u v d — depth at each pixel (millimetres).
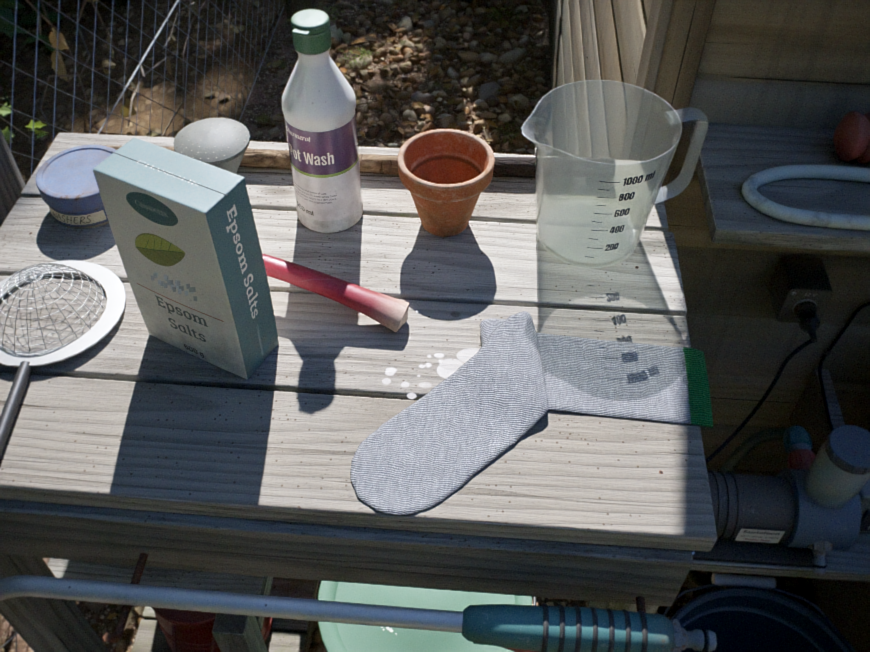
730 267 1089
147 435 676
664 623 625
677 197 1013
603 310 776
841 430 919
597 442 673
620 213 745
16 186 1046
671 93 898
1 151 1007
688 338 747
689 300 1138
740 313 1149
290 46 2632
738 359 1216
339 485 646
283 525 648
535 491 643
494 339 725
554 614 629
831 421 1154
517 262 810
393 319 736
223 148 796
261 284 675
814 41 854
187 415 689
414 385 710
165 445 669
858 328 1158
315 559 671
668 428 682
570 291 785
